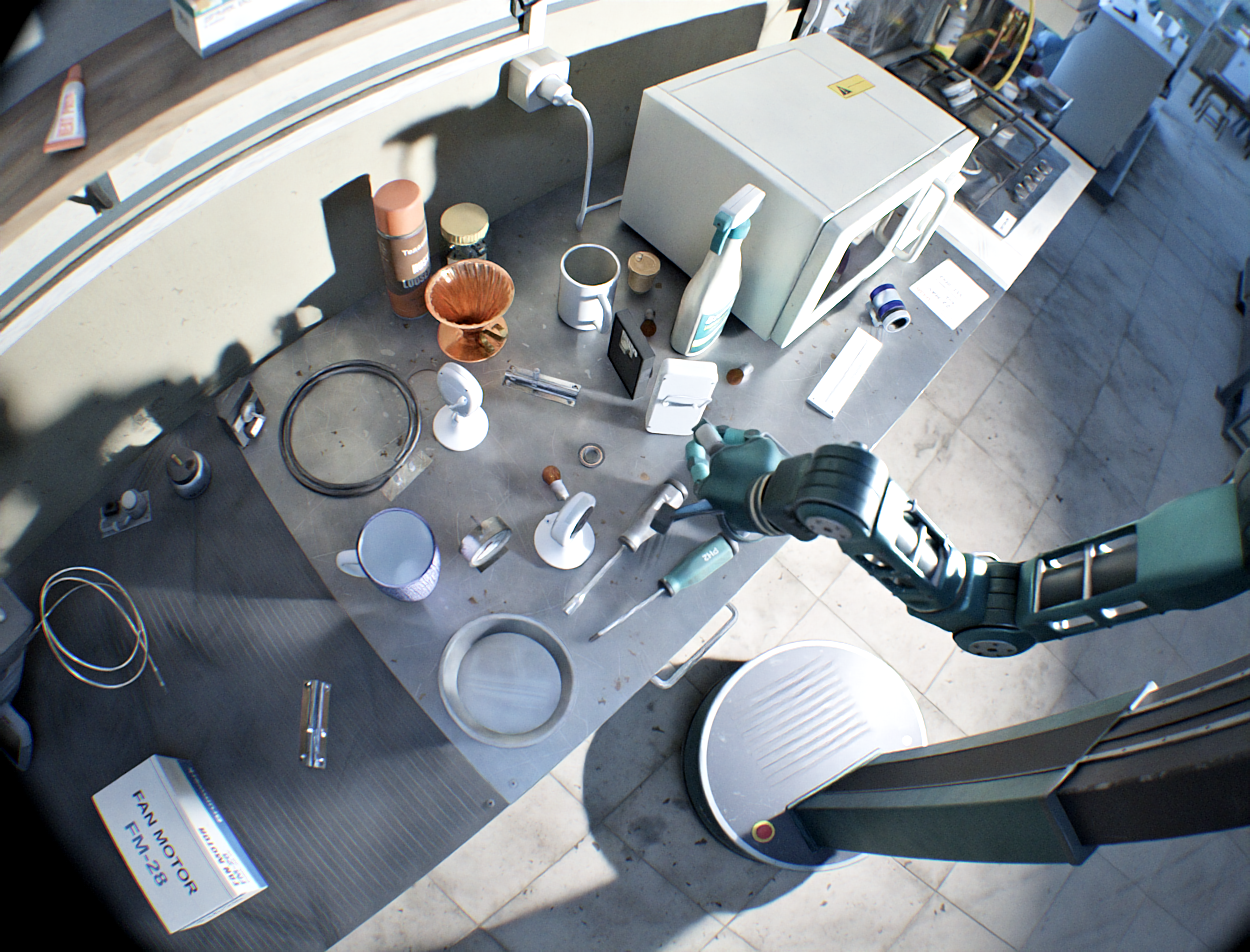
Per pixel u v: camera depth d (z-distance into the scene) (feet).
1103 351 8.433
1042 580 1.932
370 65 2.134
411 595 2.132
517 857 4.209
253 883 1.567
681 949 4.032
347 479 2.554
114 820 1.363
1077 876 4.696
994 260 4.134
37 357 1.610
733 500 2.075
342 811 1.903
